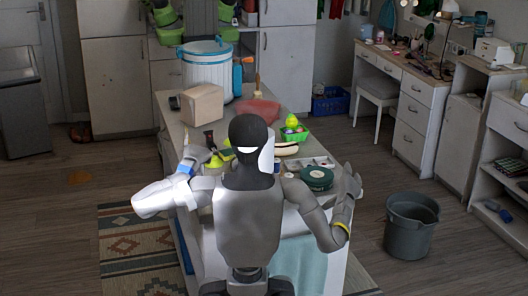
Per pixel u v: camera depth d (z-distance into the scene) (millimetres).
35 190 3473
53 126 4433
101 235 3035
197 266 2202
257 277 1608
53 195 3424
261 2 4049
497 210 3238
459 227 3210
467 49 3644
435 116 3528
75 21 4150
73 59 4284
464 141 3332
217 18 3211
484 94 3362
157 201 1467
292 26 4225
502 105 2910
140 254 2890
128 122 4148
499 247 3023
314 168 1893
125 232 3072
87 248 2925
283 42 4265
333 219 1548
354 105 4714
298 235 1878
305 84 4511
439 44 4004
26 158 3887
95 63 3848
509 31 3261
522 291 2669
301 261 1841
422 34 4032
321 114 4766
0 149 4011
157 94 2658
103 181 3613
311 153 2097
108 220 3178
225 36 3363
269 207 1443
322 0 4582
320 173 1860
